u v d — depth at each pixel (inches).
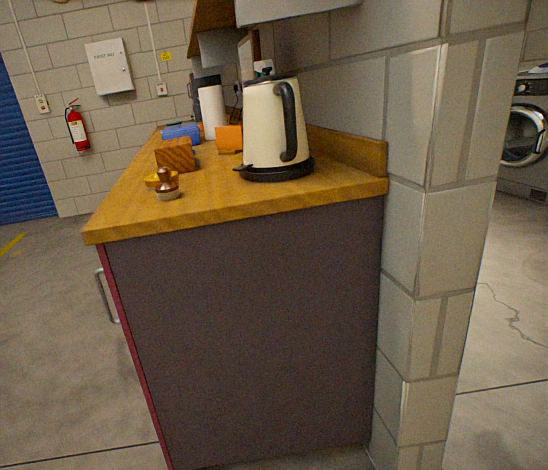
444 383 26.55
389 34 20.89
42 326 70.04
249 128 27.19
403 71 20.21
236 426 33.08
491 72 17.62
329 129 31.06
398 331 26.02
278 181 26.98
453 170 19.65
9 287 89.51
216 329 28.26
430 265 22.11
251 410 32.30
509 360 44.60
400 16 19.63
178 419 32.28
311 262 26.15
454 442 36.49
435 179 19.82
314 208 24.38
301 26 34.48
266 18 22.98
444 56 17.13
